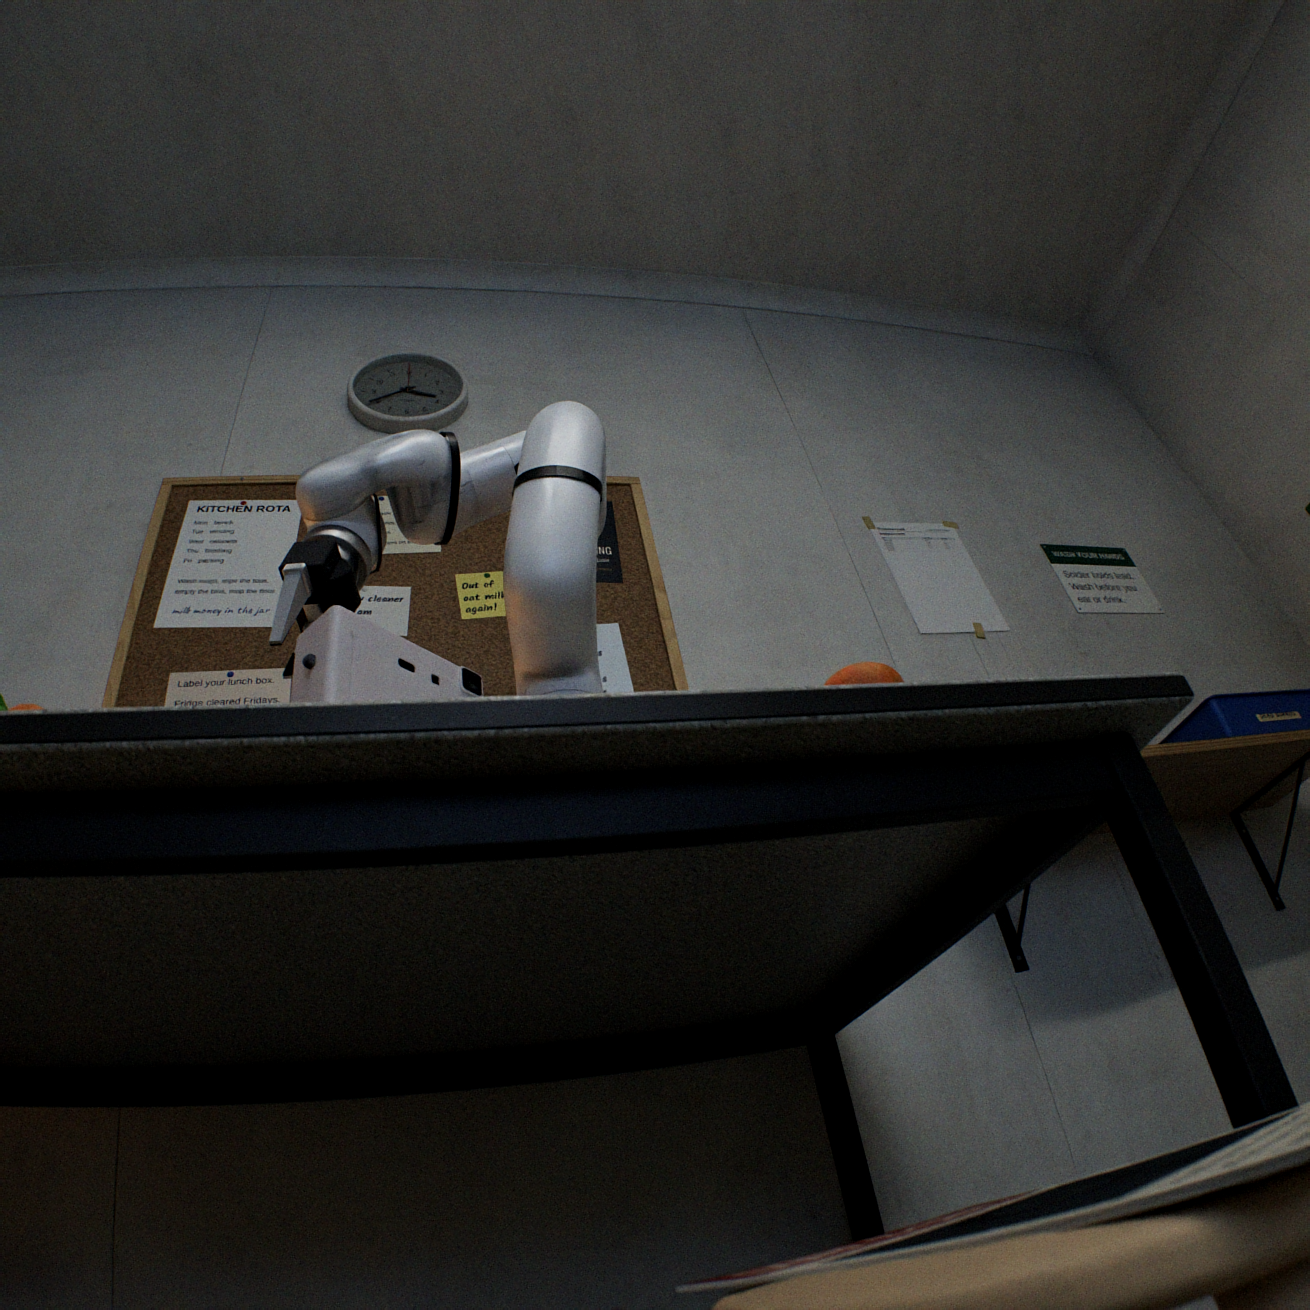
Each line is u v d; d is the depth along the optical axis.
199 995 0.665
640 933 0.688
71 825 0.386
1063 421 2.188
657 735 0.445
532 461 0.779
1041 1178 1.007
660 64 1.709
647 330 2.048
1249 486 1.967
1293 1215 0.173
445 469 0.883
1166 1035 1.160
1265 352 1.873
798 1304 0.233
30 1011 0.655
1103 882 1.311
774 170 1.955
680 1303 0.862
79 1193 0.799
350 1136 0.910
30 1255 0.745
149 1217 0.804
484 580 1.443
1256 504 1.950
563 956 0.704
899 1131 1.024
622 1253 0.887
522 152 1.824
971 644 1.585
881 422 1.989
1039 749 0.532
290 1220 0.840
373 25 1.533
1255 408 1.924
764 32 1.678
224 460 1.528
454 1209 0.884
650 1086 1.012
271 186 1.764
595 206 1.965
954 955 1.190
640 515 1.602
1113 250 2.248
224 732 0.390
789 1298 0.246
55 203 1.654
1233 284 1.940
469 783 0.446
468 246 1.991
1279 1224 0.173
